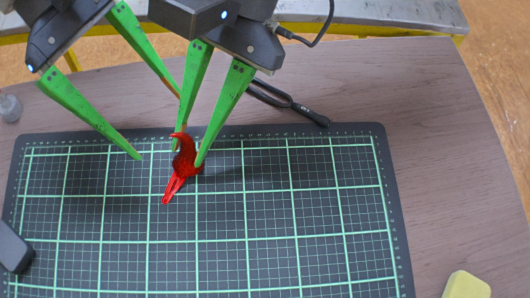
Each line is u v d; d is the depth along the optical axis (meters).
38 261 0.362
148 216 0.392
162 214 0.393
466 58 1.599
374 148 0.437
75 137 0.428
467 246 0.391
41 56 0.286
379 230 0.395
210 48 0.354
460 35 0.548
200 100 0.459
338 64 0.492
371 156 0.433
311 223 0.396
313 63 0.491
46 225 0.380
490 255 0.386
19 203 0.389
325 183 0.416
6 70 1.473
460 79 0.494
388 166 0.428
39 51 0.285
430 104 0.472
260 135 0.439
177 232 0.386
